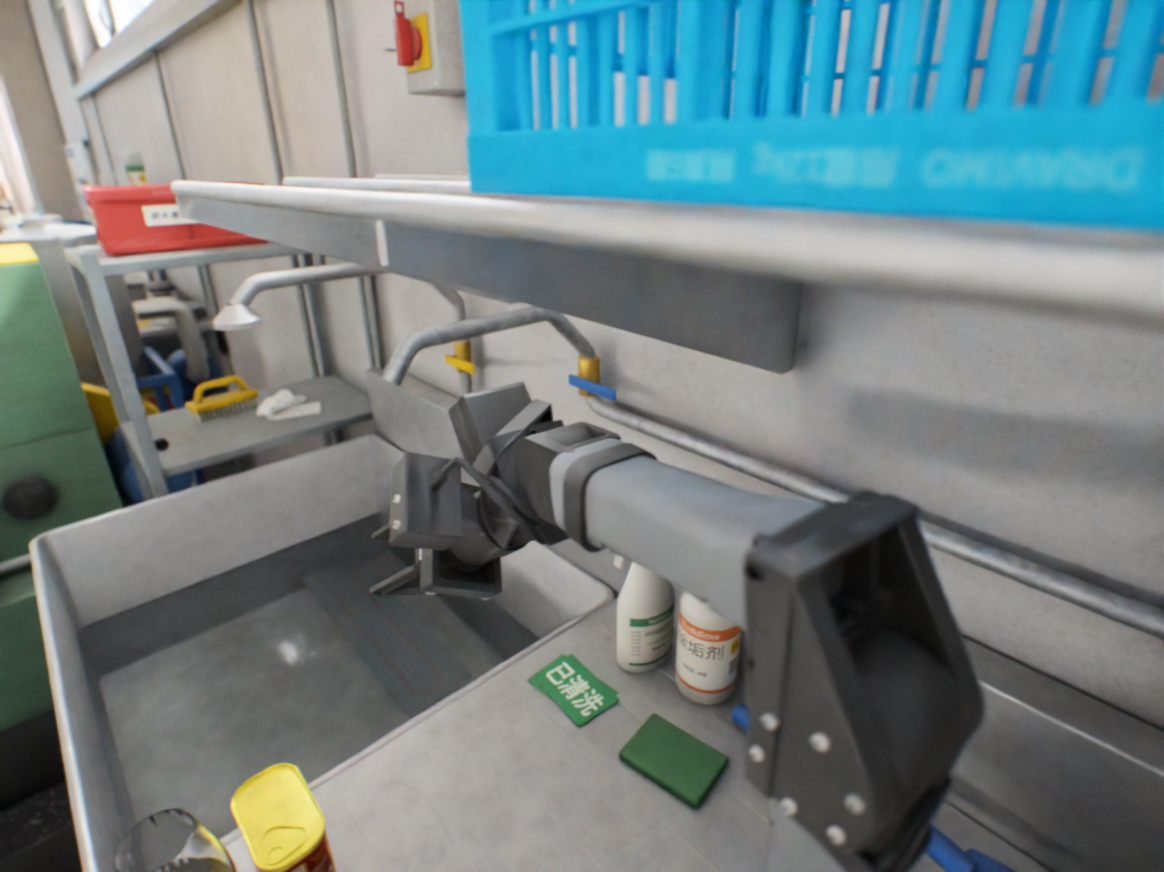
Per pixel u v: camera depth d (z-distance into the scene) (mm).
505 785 653
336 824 614
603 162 254
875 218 263
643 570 752
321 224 773
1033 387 528
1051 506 542
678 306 520
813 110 198
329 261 1587
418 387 1328
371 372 1428
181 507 1246
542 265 411
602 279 452
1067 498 531
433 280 900
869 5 179
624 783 653
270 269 1960
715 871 571
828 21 187
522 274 402
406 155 1173
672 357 822
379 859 581
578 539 387
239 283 2272
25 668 1469
